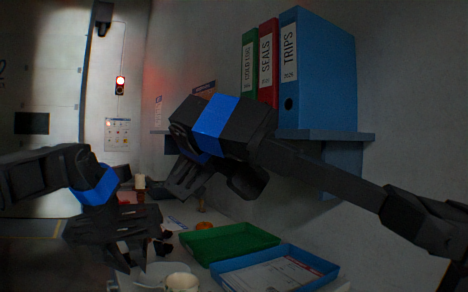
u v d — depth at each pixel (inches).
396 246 23.74
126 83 151.37
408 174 23.43
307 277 27.78
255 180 13.66
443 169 19.88
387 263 24.38
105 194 10.71
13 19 107.58
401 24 23.44
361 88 28.98
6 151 108.98
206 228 41.59
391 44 24.91
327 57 25.59
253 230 43.29
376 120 27.21
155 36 130.68
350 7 29.51
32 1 113.03
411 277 21.33
